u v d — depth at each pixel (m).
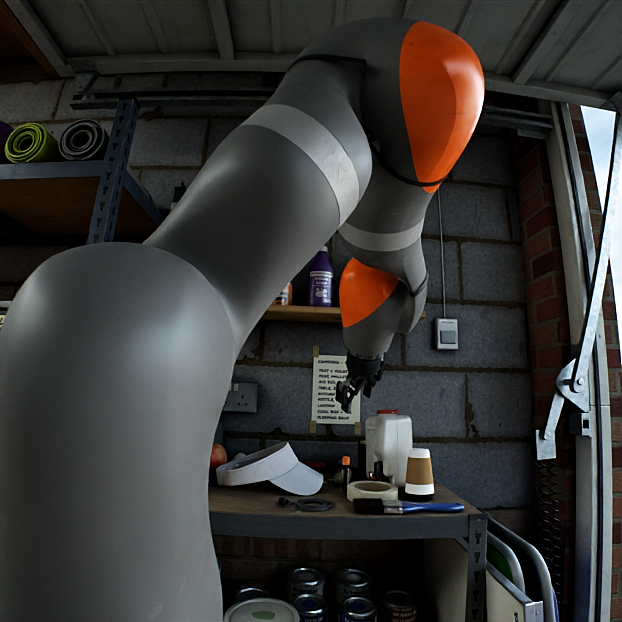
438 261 1.237
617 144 1.026
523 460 1.123
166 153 1.284
